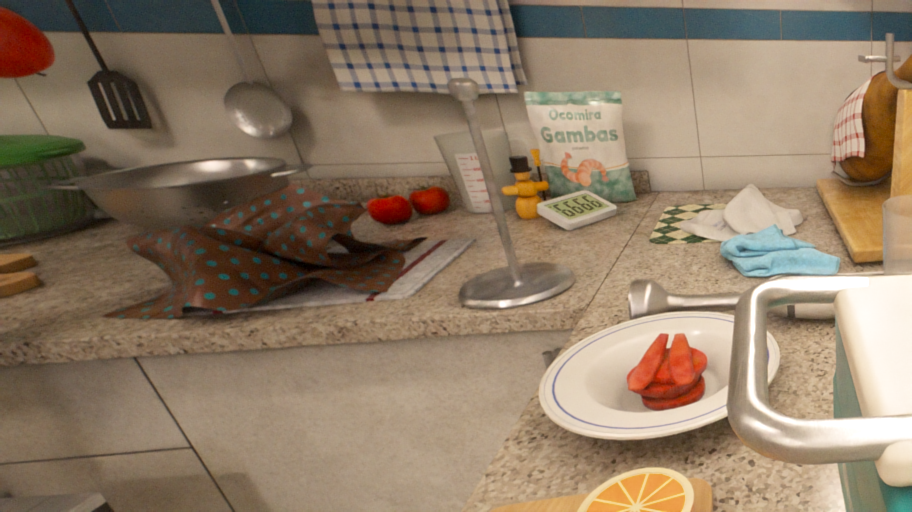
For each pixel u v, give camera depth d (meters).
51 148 0.945
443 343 0.781
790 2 1.187
